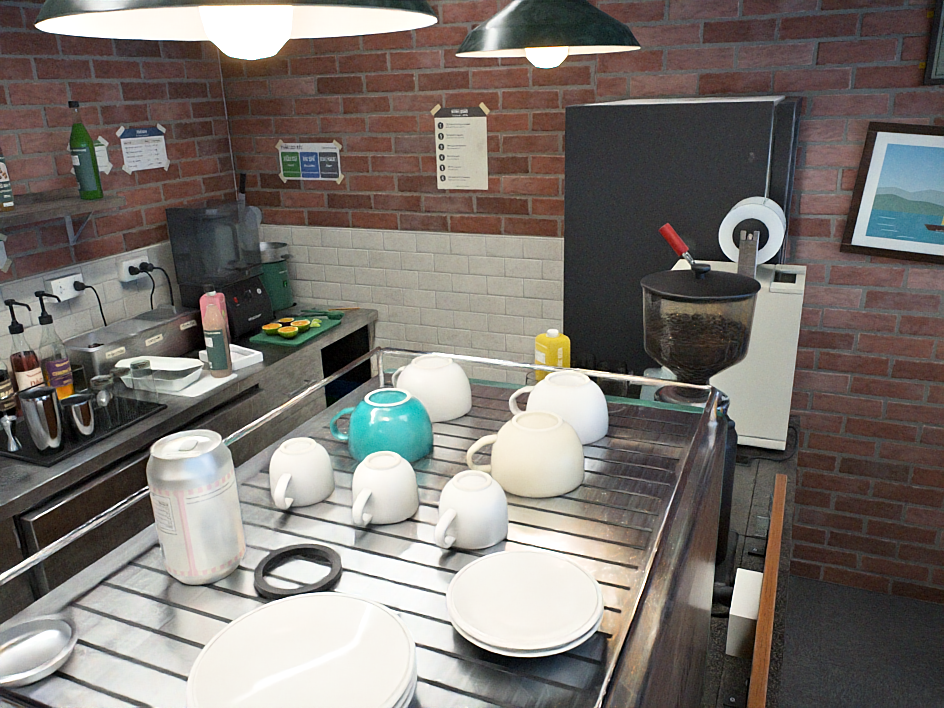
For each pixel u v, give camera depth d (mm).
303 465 737
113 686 524
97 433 2112
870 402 2571
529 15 986
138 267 2859
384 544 678
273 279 3197
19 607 1869
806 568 2852
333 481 768
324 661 511
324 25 629
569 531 688
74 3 418
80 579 643
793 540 2841
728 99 2117
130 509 2102
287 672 503
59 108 2535
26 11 2396
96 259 2735
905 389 2516
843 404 2609
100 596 620
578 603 566
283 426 2773
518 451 743
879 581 2756
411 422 818
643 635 555
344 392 3437
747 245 1726
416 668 506
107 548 2044
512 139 2780
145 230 2921
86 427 2054
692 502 728
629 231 2093
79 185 2475
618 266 2137
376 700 467
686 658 748
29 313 2518
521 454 741
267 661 513
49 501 1910
